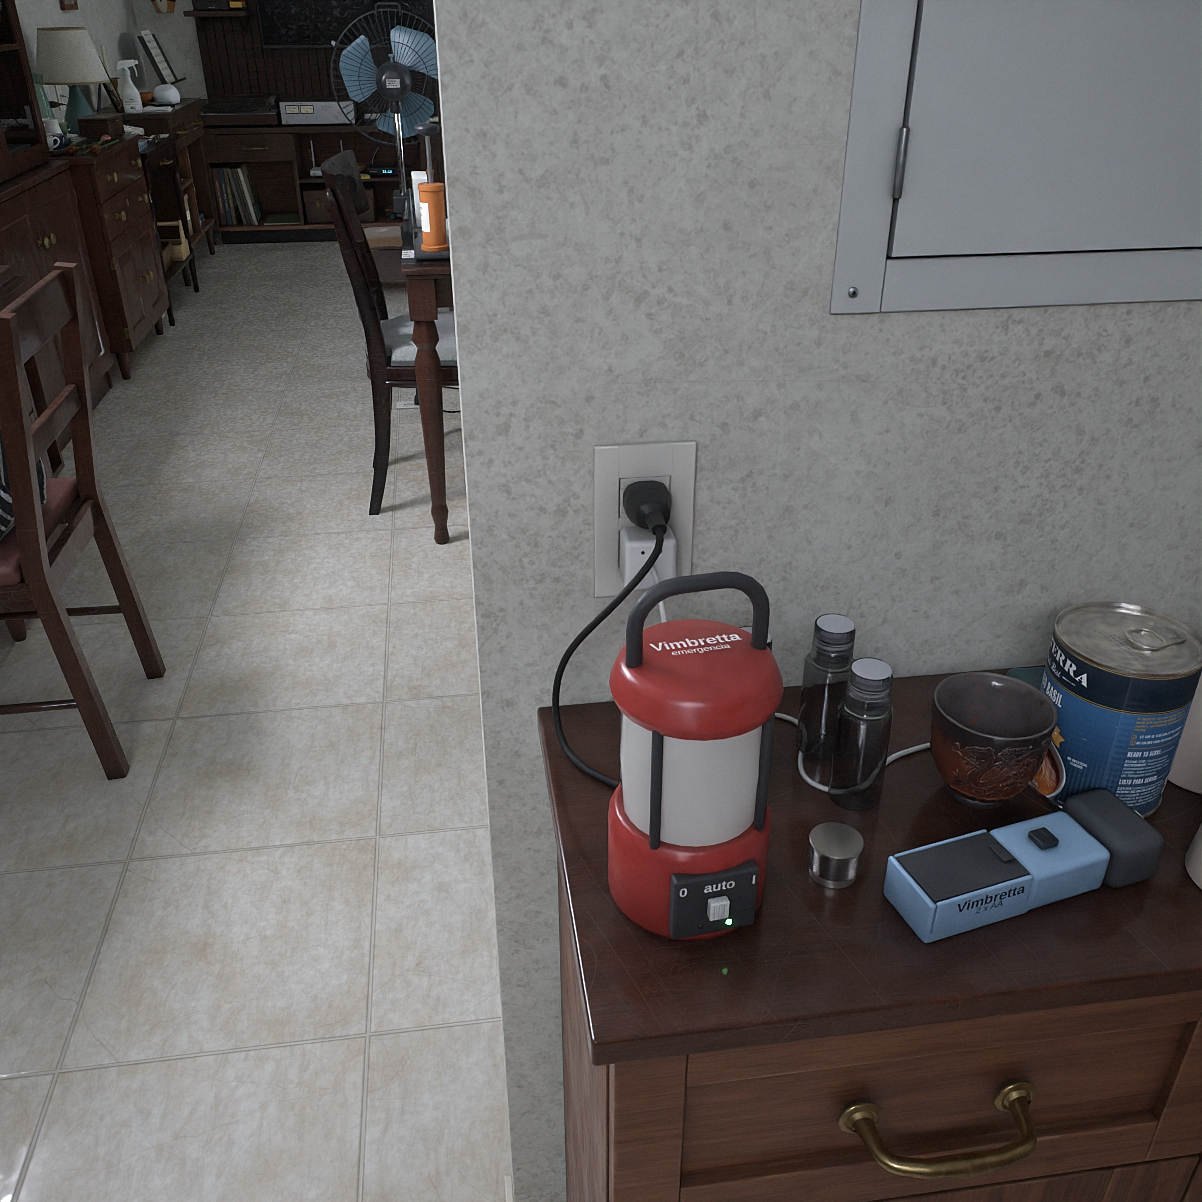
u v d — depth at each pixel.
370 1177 1.386
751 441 0.748
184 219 5.224
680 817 0.572
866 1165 0.660
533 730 0.840
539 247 0.665
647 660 0.560
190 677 2.389
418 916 1.774
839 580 0.813
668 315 0.697
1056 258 0.712
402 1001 1.626
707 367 0.718
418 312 2.631
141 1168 1.396
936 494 0.789
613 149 0.644
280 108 6.087
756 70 0.634
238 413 3.866
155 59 5.880
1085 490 0.806
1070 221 0.698
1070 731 0.684
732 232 0.677
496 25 0.604
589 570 0.779
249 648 2.493
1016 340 0.740
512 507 0.746
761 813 0.588
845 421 0.751
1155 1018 0.630
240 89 6.351
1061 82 0.656
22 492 1.787
